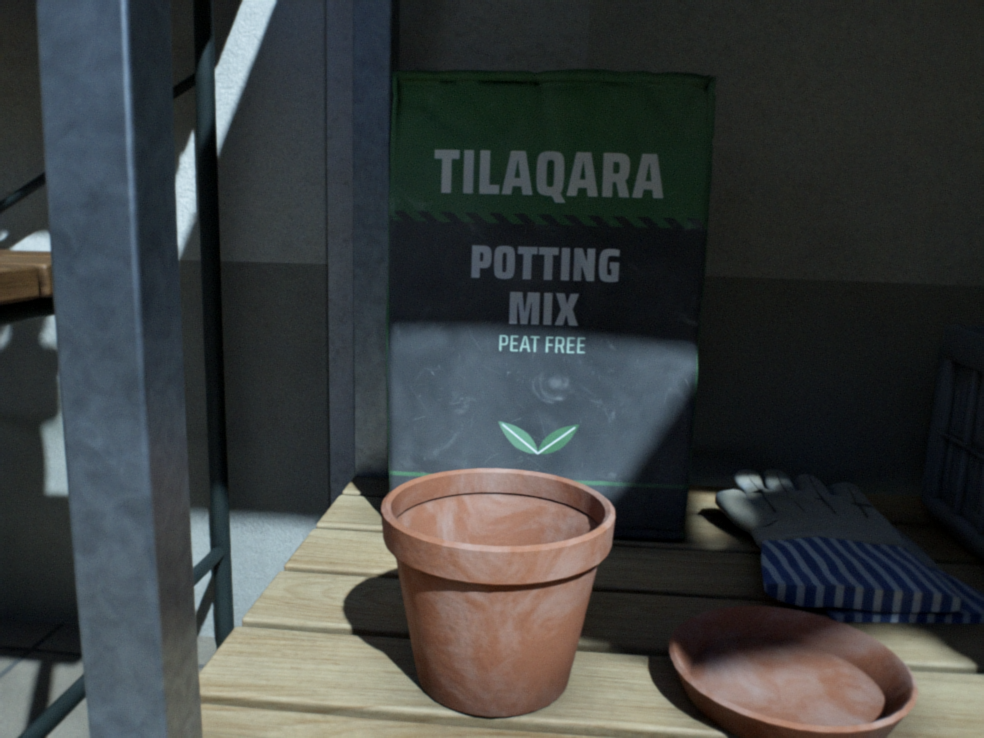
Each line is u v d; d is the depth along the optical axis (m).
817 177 0.773
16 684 0.817
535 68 0.779
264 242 0.835
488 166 0.609
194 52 0.770
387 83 0.729
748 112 0.769
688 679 0.423
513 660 0.408
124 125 0.295
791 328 0.802
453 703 0.424
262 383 0.863
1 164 0.846
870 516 0.655
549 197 0.607
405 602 0.434
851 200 0.774
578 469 0.647
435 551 0.391
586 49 0.772
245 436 0.876
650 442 0.639
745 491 0.709
